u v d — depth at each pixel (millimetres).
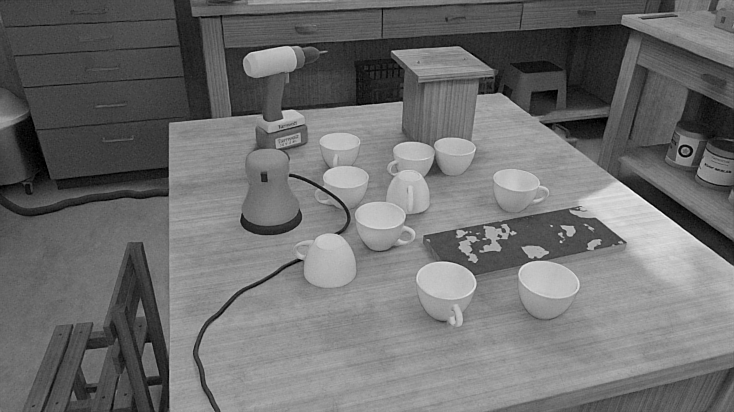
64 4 2406
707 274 1048
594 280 1027
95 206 2743
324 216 1188
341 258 983
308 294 979
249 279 1010
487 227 1132
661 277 1038
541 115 3320
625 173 3136
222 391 801
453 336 901
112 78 2608
